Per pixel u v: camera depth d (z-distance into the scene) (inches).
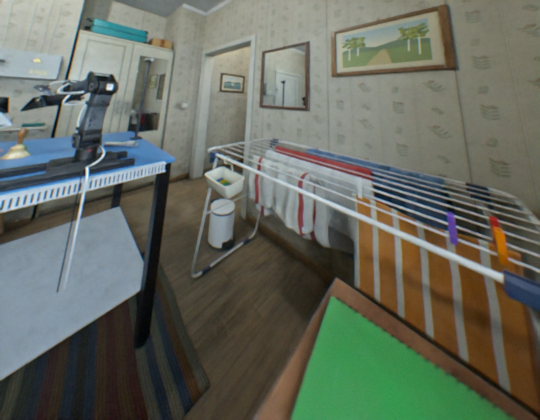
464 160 27.49
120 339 27.31
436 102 30.63
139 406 21.43
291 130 49.60
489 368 13.91
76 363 24.73
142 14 97.13
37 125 50.49
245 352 26.48
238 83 108.83
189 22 91.32
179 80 85.14
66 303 26.04
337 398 7.26
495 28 27.45
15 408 21.04
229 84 103.93
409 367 8.19
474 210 26.10
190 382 23.35
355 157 36.16
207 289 35.02
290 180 27.54
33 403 21.43
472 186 25.19
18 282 28.67
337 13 45.70
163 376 23.78
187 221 54.00
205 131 88.07
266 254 43.42
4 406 21.14
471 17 29.38
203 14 97.27
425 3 33.78
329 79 44.39
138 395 22.23
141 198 65.24
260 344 27.41
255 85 62.56
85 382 23.13
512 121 25.07
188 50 89.64
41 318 24.21
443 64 30.29
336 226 25.90
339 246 26.44
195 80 90.91
